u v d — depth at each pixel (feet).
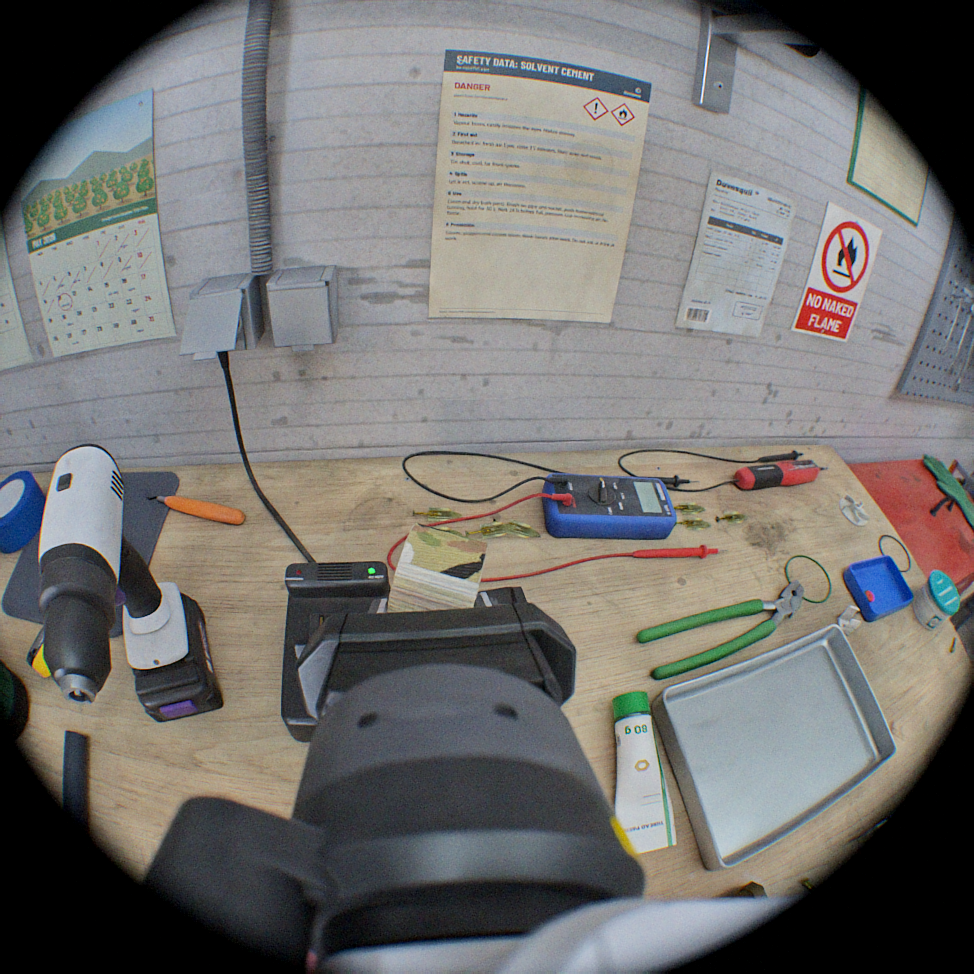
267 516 1.739
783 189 1.436
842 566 1.725
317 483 1.899
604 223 1.516
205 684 1.084
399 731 0.325
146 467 1.866
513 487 1.830
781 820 0.918
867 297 1.808
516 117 1.233
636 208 1.492
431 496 1.900
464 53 1.061
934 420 2.604
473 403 1.966
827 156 1.310
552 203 1.452
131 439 1.778
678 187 1.440
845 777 0.980
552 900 0.197
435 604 0.796
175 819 0.197
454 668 0.421
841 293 1.777
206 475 1.869
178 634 1.100
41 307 1.254
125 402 1.655
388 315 1.659
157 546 1.552
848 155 1.291
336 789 0.273
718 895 0.770
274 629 1.384
